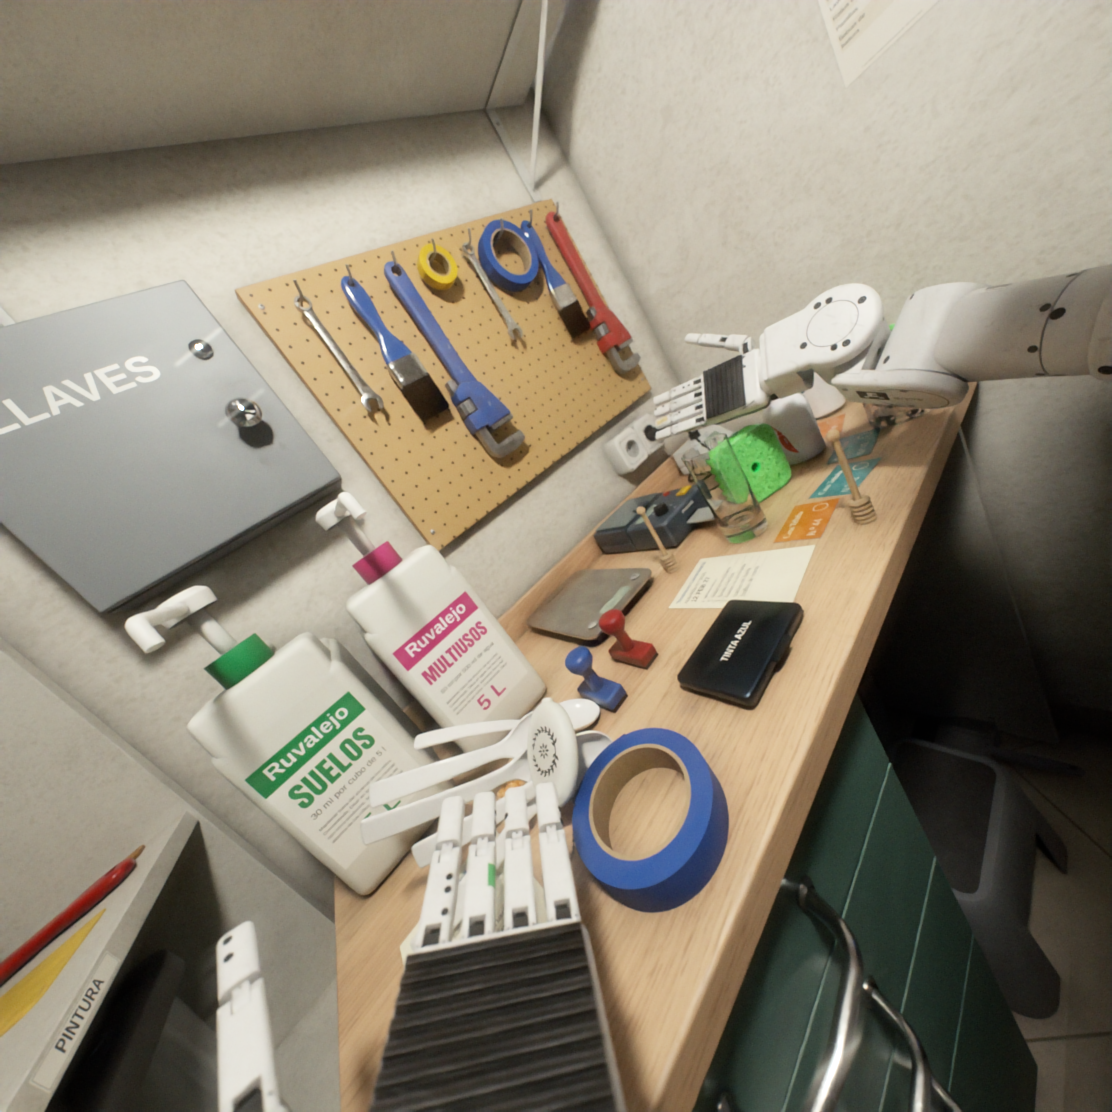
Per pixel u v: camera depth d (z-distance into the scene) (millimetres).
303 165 584
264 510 461
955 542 748
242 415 432
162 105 466
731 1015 234
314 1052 439
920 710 1034
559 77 777
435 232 664
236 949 173
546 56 770
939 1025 380
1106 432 575
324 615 551
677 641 434
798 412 591
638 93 708
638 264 889
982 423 660
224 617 495
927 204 562
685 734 328
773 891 233
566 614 602
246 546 512
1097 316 270
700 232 771
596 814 292
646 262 874
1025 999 606
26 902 383
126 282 473
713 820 241
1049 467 637
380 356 601
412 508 607
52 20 365
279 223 562
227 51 458
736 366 531
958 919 427
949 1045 388
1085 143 458
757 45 581
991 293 333
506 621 676
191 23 421
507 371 714
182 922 437
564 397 777
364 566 410
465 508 651
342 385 570
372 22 520
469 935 172
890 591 356
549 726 325
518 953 152
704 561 542
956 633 850
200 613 348
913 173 554
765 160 648
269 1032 144
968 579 771
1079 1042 576
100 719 433
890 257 618
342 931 363
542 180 818
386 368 604
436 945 161
